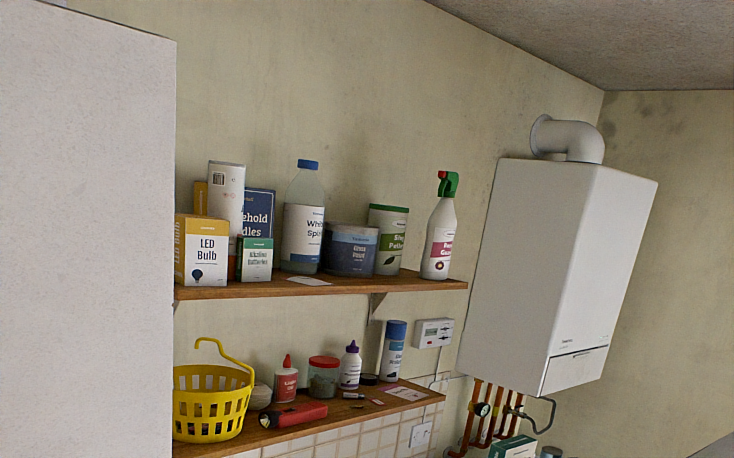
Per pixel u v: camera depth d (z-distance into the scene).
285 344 1.320
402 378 1.674
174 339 1.120
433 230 1.294
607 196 1.528
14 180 0.585
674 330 1.878
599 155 1.621
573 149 1.627
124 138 0.642
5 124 0.563
